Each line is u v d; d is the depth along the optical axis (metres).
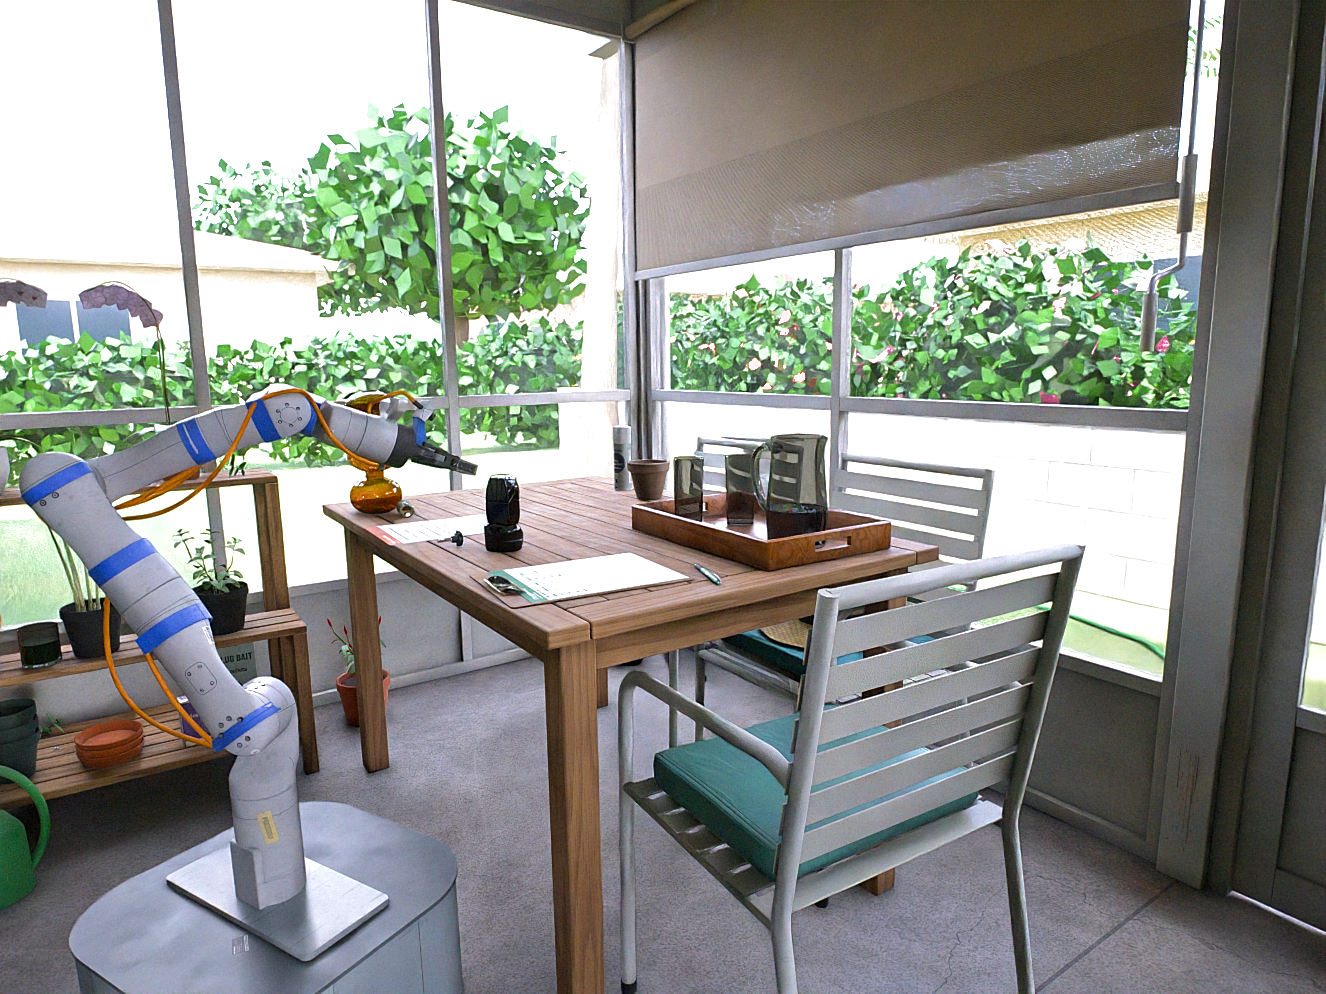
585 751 1.240
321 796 2.136
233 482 2.246
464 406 2.850
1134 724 1.825
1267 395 1.535
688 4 2.670
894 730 1.064
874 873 1.133
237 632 2.144
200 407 2.394
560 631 1.140
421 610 2.880
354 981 1.123
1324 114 1.424
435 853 1.371
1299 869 1.588
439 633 2.929
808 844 1.044
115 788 2.183
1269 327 1.524
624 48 3.013
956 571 0.996
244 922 1.187
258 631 2.150
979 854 1.849
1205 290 1.601
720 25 2.579
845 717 1.004
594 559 1.517
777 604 1.455
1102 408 1.792
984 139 1.883
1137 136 1.614
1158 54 1.566
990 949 1.549
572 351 3.083
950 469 1.934
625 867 1.408
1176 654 1.719
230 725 1.159
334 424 1.305
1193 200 1.524
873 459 2.134
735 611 1.400
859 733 1.418
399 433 1.367
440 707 2.684
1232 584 1.597
